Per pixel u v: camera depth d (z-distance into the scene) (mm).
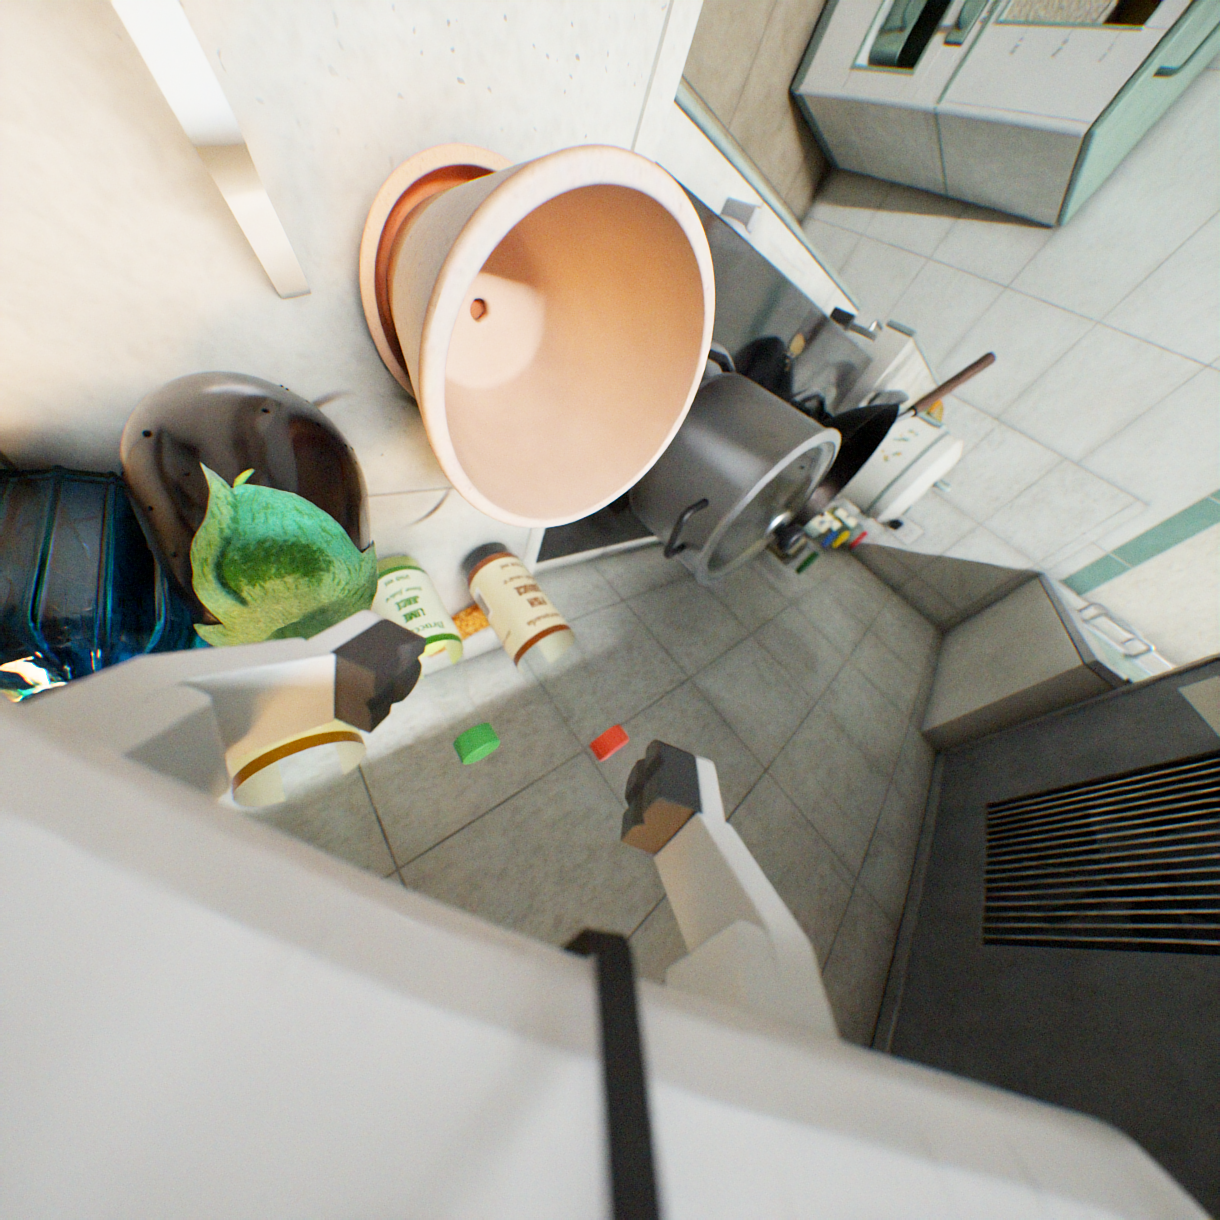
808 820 520
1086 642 586
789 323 410
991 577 1086
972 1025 310
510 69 133
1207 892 292
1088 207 753
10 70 81
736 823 479
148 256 116
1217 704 381
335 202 134
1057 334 848
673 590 783
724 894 54
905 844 550
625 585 736
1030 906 452
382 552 284
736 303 339
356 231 144
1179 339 718
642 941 354
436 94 128
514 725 465
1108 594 909
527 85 139
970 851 477
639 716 542
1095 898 351
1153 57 488
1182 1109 197
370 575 139
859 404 686
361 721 67
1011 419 958
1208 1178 173
